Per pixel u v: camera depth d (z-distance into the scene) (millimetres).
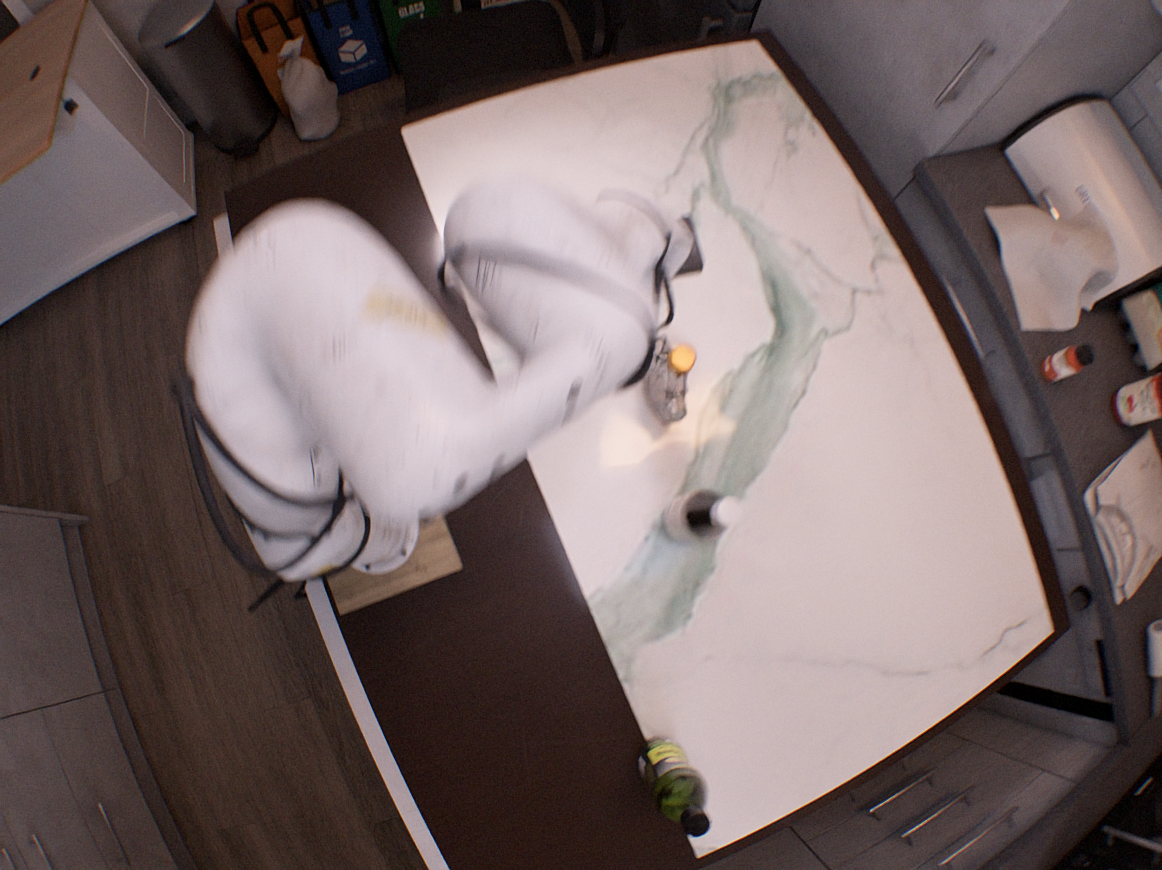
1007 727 1074
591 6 1205
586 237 297
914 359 855
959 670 761
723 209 891
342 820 1447
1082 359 713
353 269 249
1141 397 721
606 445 812
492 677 749
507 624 763
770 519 799
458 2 1753
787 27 1077
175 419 1657
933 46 747
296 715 1505
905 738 740
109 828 1046
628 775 727
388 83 1922
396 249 861
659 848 706
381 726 729
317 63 1714
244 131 1763
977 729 1145
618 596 774
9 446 1612
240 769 1460
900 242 897
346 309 242
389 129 906
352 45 1699
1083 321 834
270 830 1425
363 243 262
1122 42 552
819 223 894
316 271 243
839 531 799
